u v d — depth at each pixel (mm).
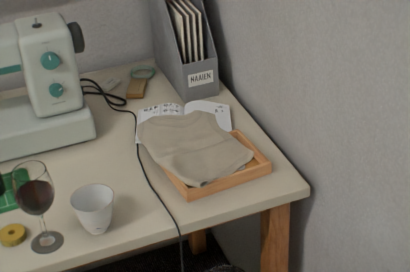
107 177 1416
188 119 1540
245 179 1372
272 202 1338
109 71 1814
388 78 1018
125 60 1844
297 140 1411
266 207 1339
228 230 2116
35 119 1488
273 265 1493
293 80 1353
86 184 1400
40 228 1292
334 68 1174
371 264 1229
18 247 1250
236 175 1354
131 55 1842
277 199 1339
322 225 1398
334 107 1212
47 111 1472
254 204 1322
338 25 1123
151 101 1670
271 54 1427
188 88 1633
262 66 1493
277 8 1339
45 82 1433
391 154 1065
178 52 1591
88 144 1525
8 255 1233
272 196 1335
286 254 1489
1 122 1485
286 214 1418
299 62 1305
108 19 1759
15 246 1253
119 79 1753
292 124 1414
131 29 1800
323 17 1166
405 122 1004
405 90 983
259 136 1514
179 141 1470
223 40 1701
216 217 1302
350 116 1163
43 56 1388
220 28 1700
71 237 1265
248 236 1925
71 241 1256
